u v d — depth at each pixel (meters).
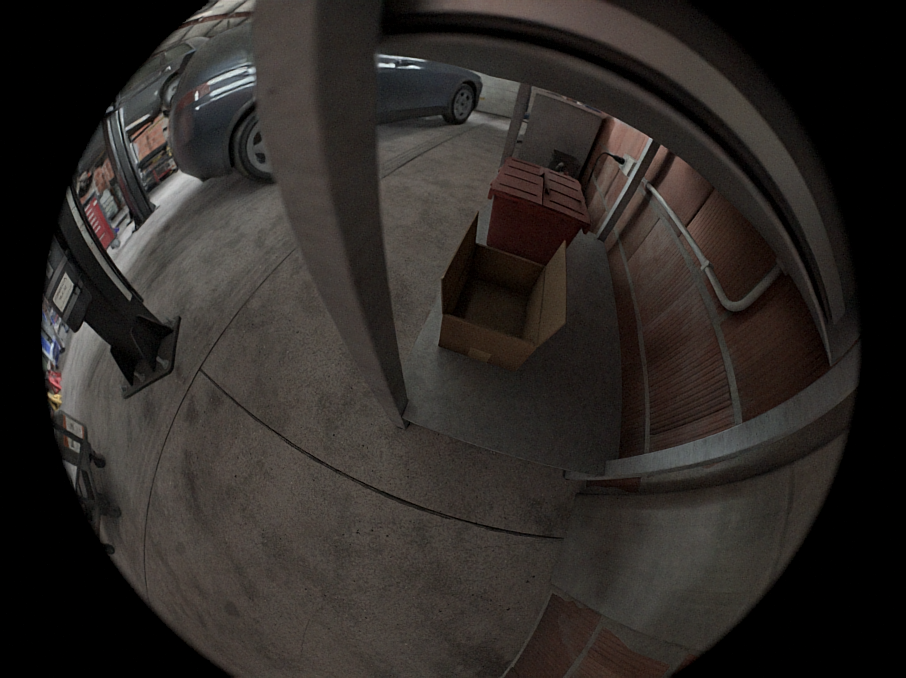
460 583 0.412
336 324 0.191
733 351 0.249
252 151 0.997
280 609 0.251
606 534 0.359
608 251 0.961
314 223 0.101
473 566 0.443
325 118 0.058
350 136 0.075
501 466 0.605
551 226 0.622
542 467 0.610
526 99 0.581
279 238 0.992
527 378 0.540
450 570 0.433
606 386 0.550
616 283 0.821
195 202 1.250
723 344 0.282
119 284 0.308
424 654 0.249
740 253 0.245
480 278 0.676
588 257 0.842
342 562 0.404
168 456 0.389
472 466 0.598
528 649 0.243
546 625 0.289
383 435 0.615
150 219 1.159
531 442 0.461
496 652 0.259
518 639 0.290
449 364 0.536
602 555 0.325
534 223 0.635
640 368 0.553
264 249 0.942
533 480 0.588
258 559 0.335
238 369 0.632
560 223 0.602
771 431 0.097
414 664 0.216
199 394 0.549
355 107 0.067
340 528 0.458
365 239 0.126
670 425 0.366
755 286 0.206
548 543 0.484
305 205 0.092
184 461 0.410
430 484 0.560
